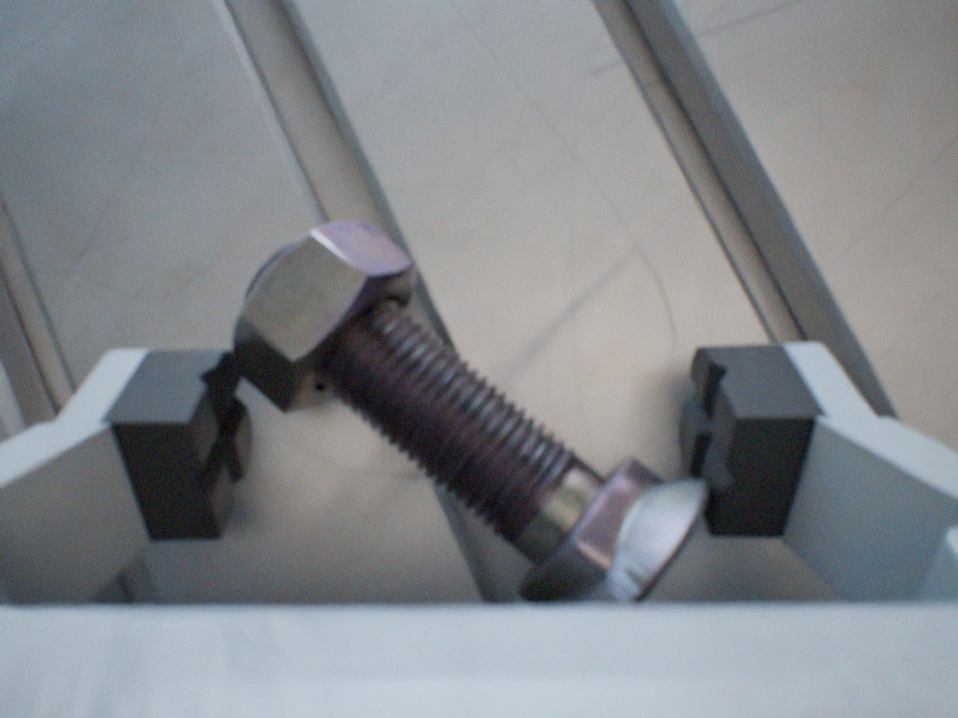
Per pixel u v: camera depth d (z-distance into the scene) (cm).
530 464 8.5
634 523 8.1
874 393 10.6
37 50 11.5
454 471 8.7
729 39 11.2
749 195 11.4
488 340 10.7
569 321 10.7
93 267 11.0
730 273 10.7
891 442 7.4
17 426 10.8
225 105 11.3
